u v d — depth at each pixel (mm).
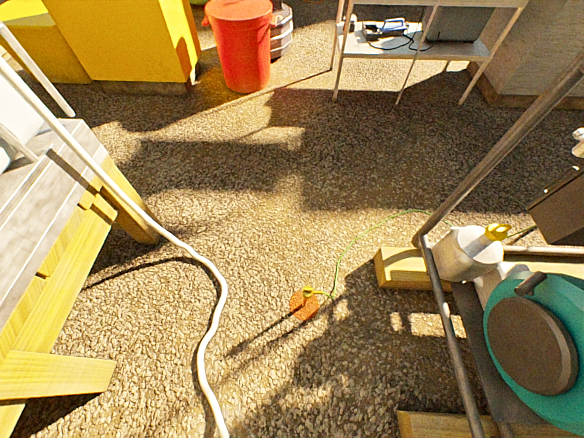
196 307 976
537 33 1331
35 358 591
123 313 964
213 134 1512
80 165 689
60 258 640
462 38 1475
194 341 913
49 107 1649
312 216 1202
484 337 763
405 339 918
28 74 1861
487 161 596
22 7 1614
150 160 1396
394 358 886
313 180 1322
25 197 550
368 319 955
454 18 1396
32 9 1598
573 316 512
